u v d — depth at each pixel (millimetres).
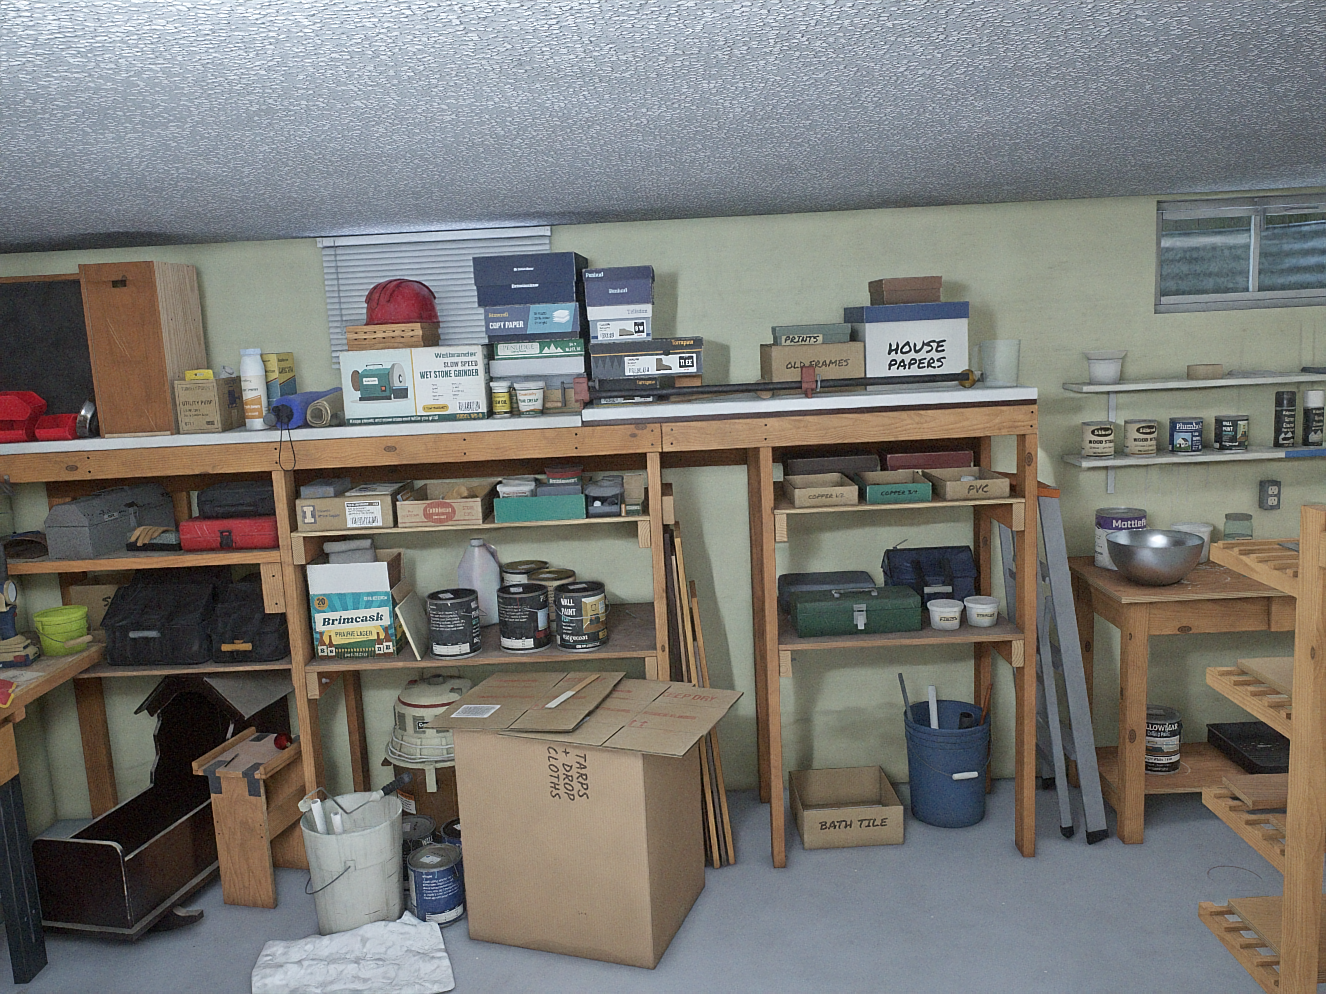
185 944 3311
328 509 3414
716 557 4055
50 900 3231
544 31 1321
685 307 3908
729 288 3896
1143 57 1629
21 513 4045
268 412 3437
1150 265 3874
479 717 3147
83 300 3319
